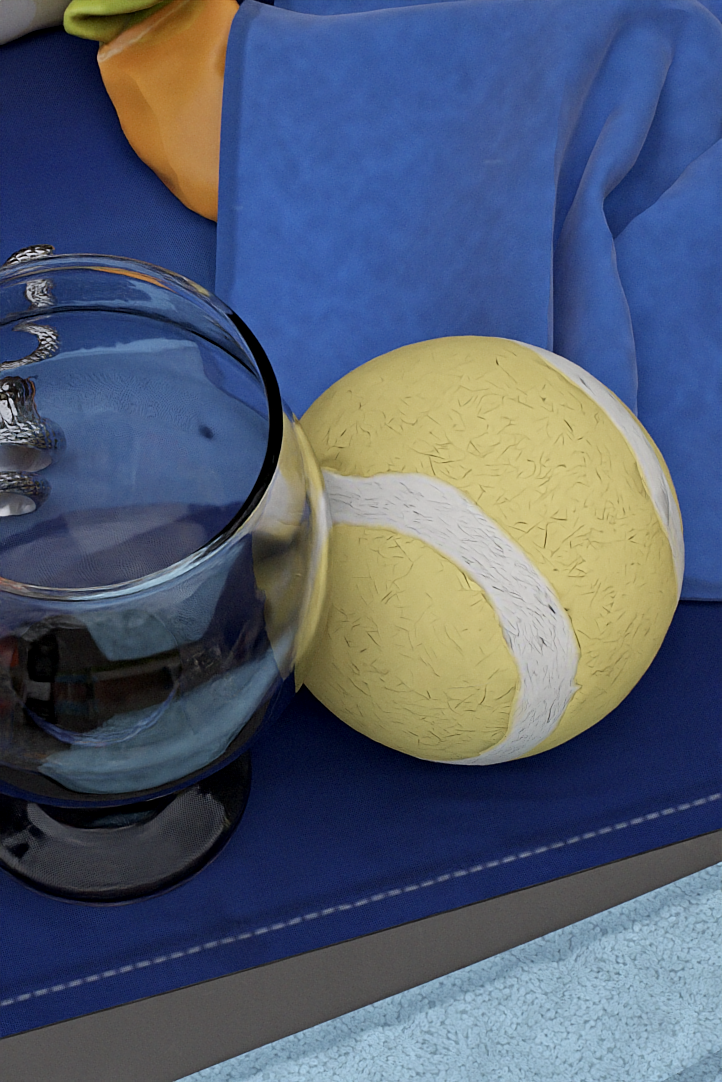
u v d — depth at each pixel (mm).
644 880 434
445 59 489
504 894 433
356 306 488
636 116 474
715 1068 410
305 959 430
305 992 427
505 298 464
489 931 430
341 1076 415
